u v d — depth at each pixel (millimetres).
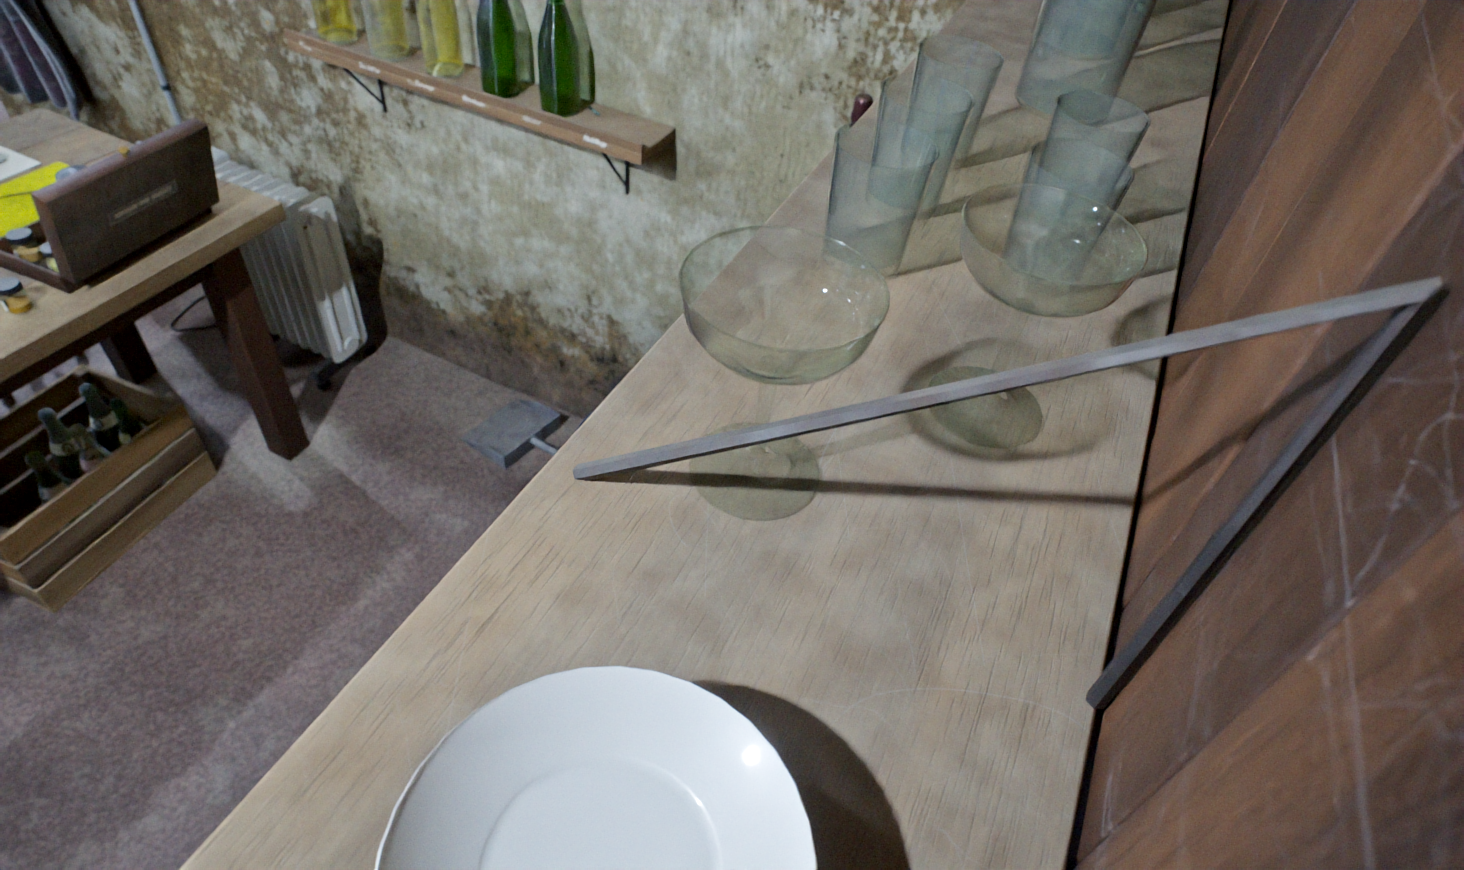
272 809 332
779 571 433
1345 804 185
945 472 492
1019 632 420
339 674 2014
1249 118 659
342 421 2577
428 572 2234
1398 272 273
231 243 1934
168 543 2223
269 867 317
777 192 1892
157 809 1771
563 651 391
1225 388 414
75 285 1726
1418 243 267
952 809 356
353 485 2411
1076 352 581
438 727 361
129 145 2134
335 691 1984
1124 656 367
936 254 651
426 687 373
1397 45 372
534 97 1938
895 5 1549
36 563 1969
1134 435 528
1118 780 340
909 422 518
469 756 323
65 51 2704
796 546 445
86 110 2851
